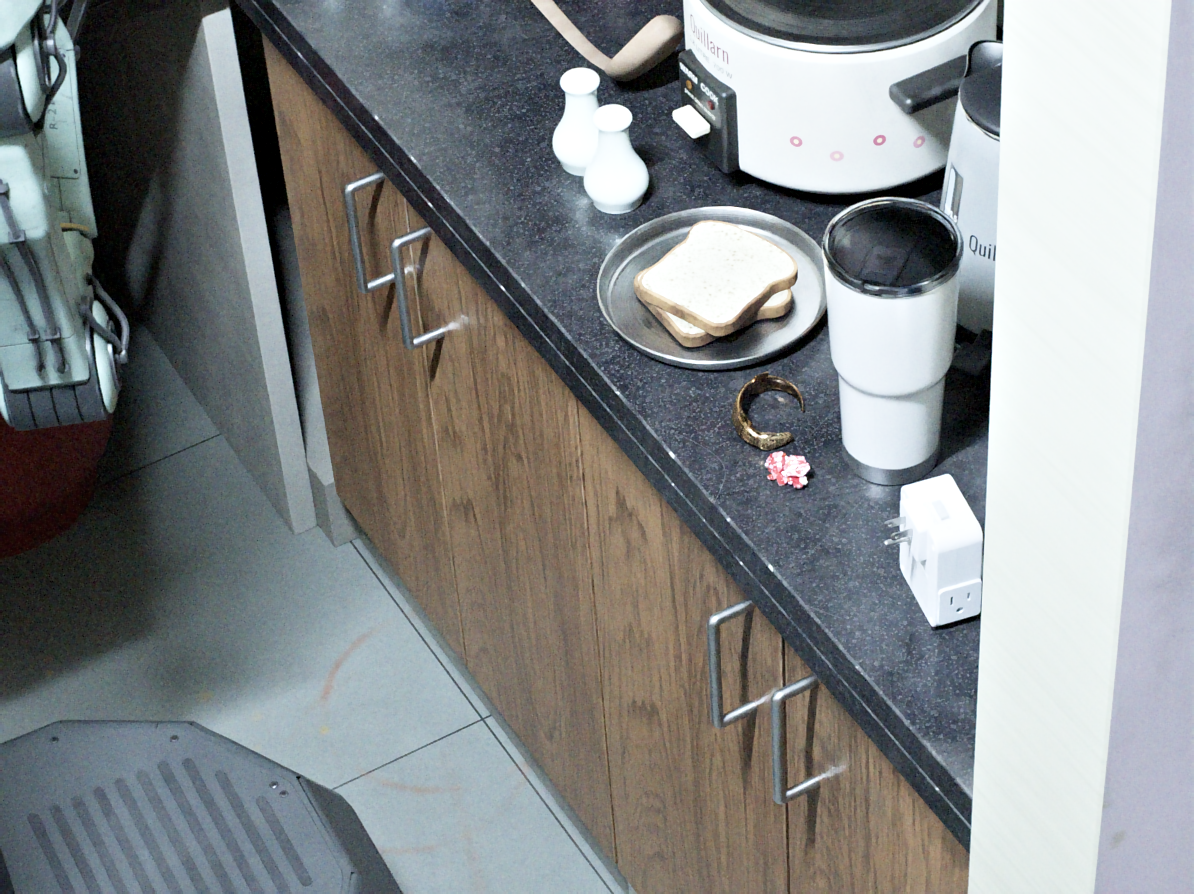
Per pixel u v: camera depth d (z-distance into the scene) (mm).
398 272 2725
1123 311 1558
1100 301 1575
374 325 2988
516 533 2845
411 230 2767
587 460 2587
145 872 2813
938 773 2117
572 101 2536
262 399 3359
